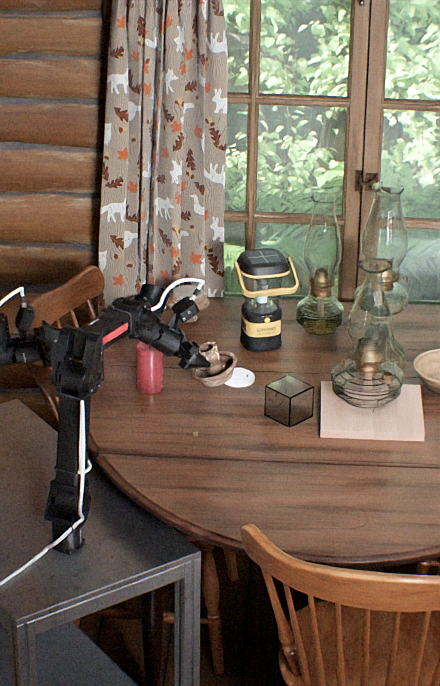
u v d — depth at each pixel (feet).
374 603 9.990
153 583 11.135
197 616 11.502
